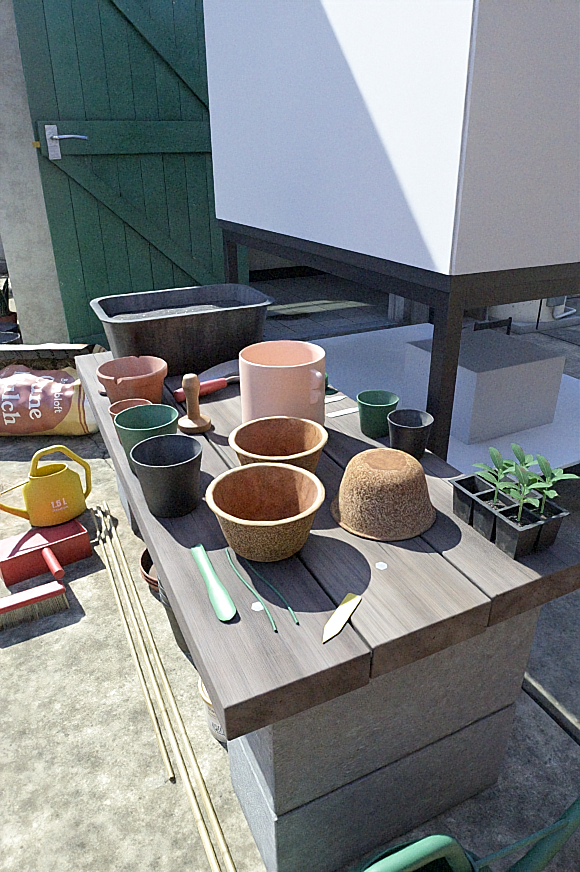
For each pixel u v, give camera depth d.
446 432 1.177
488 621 0.690
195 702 1.077
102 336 2.538
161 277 2.630
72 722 1.038
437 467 0.952
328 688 0.595
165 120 2.395
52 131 2.136
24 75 2.039
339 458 0.985
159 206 2.509
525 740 0.992
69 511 1.606
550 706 1.053
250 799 0.801
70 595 1.346
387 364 2.084
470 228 0.985
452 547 0.758
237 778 0.860
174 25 2.282
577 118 0.993
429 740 0.766
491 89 0.898
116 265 2.487
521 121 0.945
